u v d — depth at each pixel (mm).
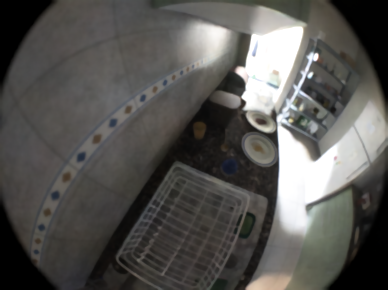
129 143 288
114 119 216
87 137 166
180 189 489
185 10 188
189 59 383
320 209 742
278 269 603
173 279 237
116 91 192
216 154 596
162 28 200
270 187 479
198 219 412
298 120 1896
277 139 668
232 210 431
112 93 185
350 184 401
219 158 582
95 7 51
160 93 327
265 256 771
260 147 621
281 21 104
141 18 138
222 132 690
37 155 73
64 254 85
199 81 561
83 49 90
